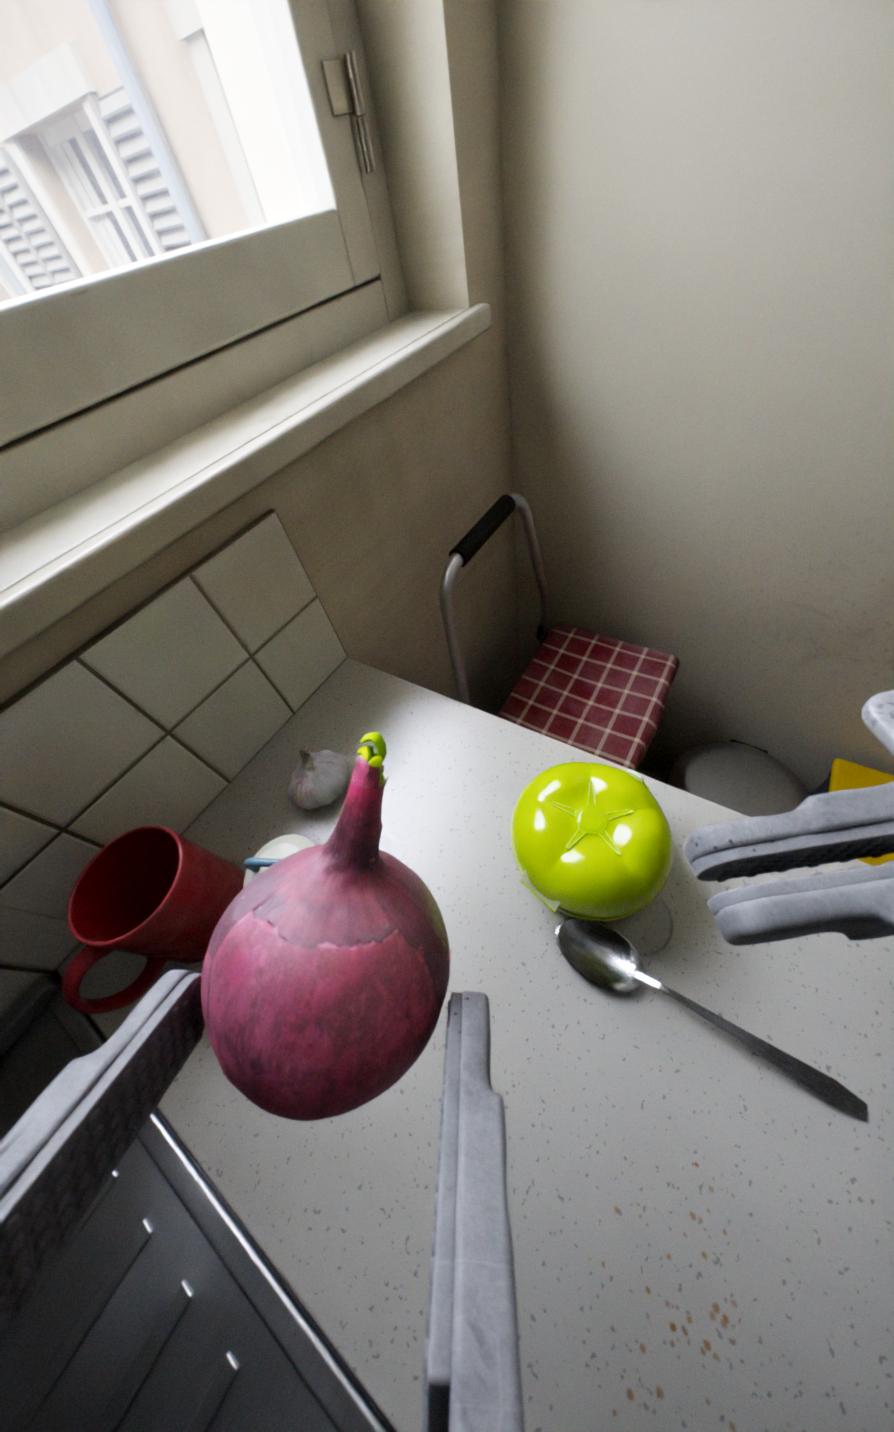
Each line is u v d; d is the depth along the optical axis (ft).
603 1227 0.775
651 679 2.437
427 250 1.663
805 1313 0.690
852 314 1.443
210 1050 1.031
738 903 0.357
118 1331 0.802
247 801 1.442
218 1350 0.771
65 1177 0.281
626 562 2.554
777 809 2.597
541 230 1.694
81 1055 1.070
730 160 1.348
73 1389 0.769
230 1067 0.349
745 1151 0.804
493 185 1.616
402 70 1.351
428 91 1.355
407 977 0.367
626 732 2.259
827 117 1.213
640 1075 0.888
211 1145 0.926
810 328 1.514
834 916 0.335
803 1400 0.646
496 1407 0.188
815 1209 0.751
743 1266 0.726
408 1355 0.725
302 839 1.084
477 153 1.502
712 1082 0.866
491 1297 0.219
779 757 3.038
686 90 1.299
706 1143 0.817
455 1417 0.185
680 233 1.511
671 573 2.455
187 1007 0.400
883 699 0.499
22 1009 1.118
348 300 1.601
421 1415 0.688
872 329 1.444
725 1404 0.653
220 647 1.290
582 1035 0.941
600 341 1.852
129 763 1.178
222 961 0.368
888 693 0.503
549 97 1.444
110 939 1.010
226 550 1.204
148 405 1.205
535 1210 0.800
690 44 1.241
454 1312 0.214
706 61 1.247
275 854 1.048
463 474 2.097
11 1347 0.810
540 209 1.652
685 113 1.329
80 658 0.999
